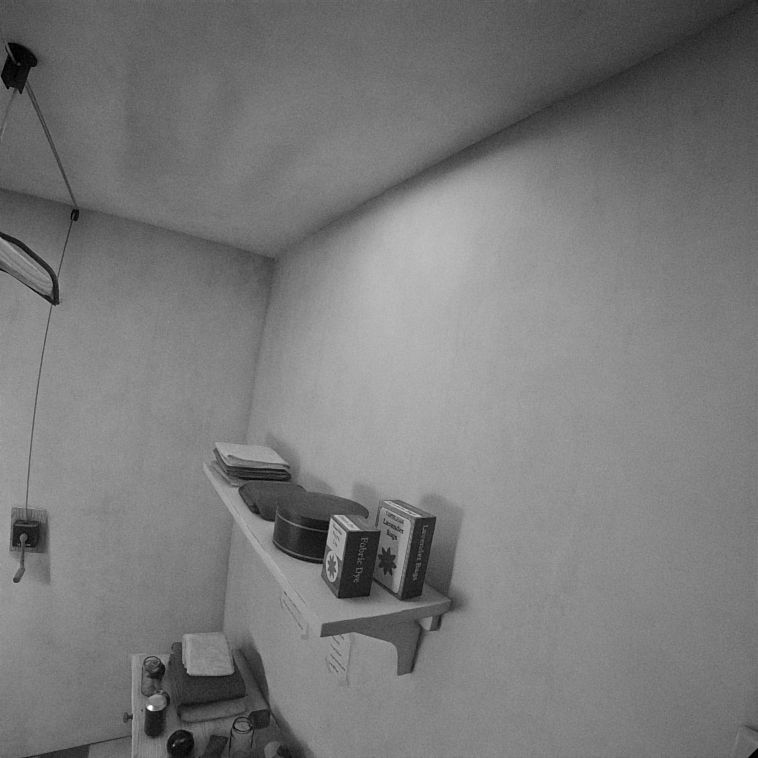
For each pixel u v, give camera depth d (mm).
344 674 885
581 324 554
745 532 336
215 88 730
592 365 530
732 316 379
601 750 397
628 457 463
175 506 1729
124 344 1609
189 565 1758
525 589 549
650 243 473
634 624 406
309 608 572
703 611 350
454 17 499
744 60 385
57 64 658
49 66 664
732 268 383
